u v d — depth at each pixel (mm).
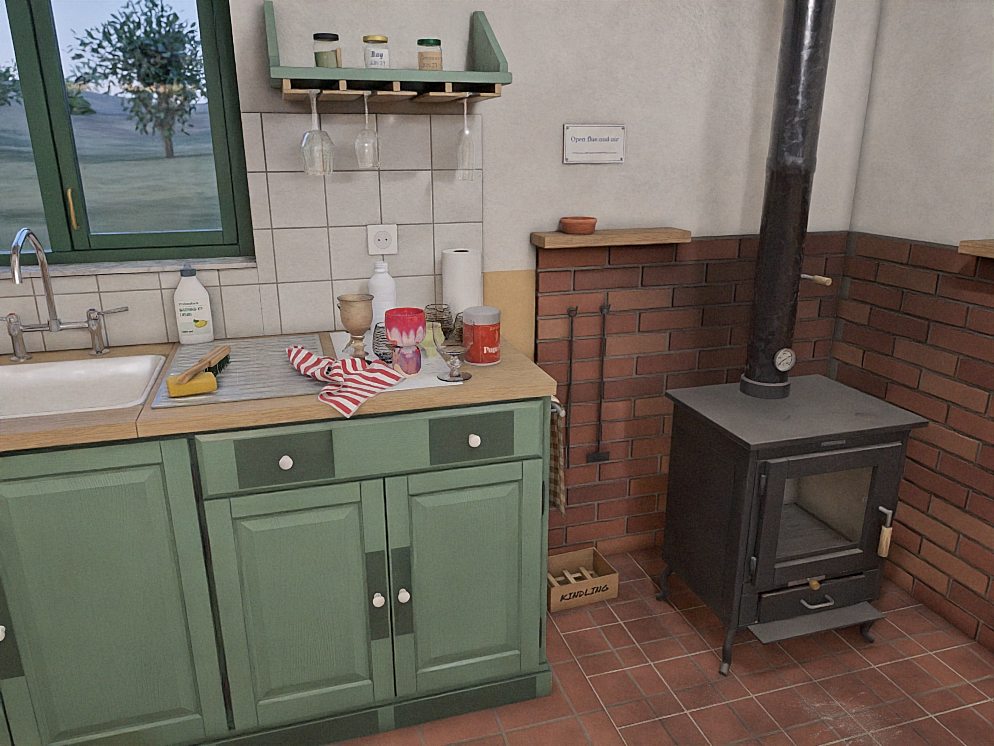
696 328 2426
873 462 1891
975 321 2048
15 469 1384
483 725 1840
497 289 2211
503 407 1644
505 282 2212
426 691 1828
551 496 1975
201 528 1545
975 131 2030
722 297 2412
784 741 1783
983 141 2010
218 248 2054
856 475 2078
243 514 1540
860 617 1998
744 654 2087
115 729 1607
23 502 1407
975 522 2105
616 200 2238
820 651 2098
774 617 1968
